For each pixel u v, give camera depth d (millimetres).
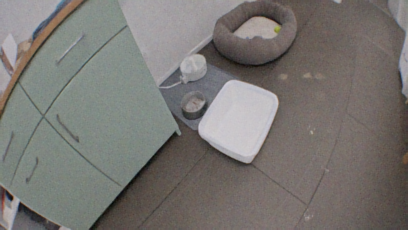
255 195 799
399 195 433
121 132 743
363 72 1005
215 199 835
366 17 1447
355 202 594
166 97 1296
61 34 385
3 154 258
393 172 540
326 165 769
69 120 523
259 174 853
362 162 689
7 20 275
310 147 852
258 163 887
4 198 287
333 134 845
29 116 366
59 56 410
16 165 328
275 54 1179
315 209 670
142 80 726
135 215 857
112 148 733
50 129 460
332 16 1514
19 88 302
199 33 1467
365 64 1041
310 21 1500
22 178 359
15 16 327
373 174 618
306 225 642
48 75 397
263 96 960
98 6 449
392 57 983
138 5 973
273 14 1471
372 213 504
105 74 585
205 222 779
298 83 1103
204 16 1419
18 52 341
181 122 1145
